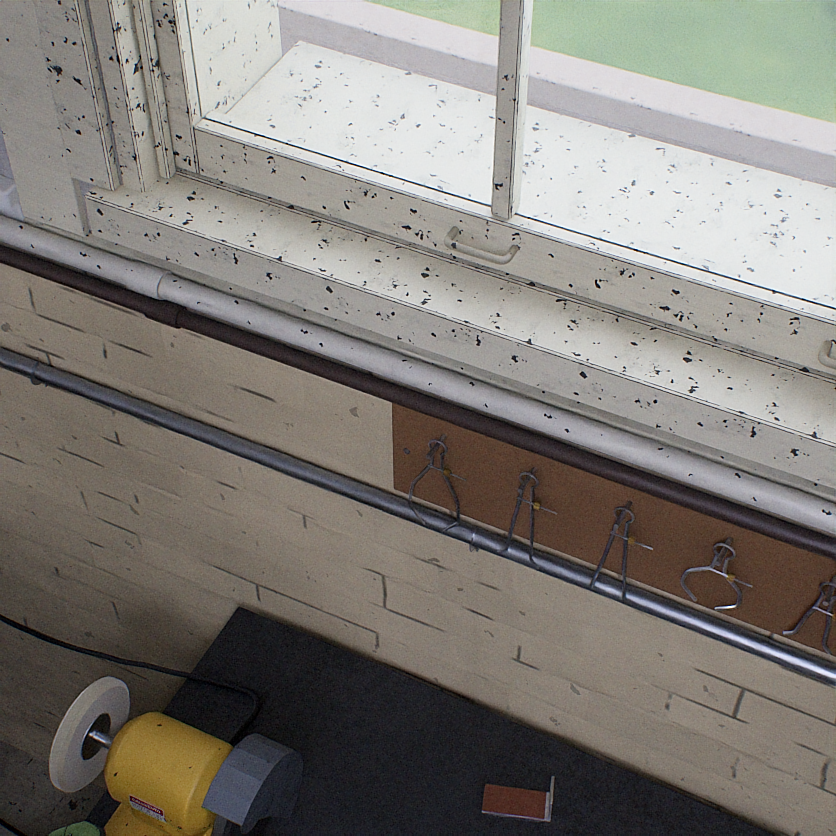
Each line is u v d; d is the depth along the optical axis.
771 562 1.640
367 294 1.622
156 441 2.070
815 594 1.642
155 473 2.125
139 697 2.628
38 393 2.125
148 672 2.549
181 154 1.743
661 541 1.700
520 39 1.434
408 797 2.005
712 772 1.982
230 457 2.013
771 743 1.882
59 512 2.324
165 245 1.724
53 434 2.180
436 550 1.939
